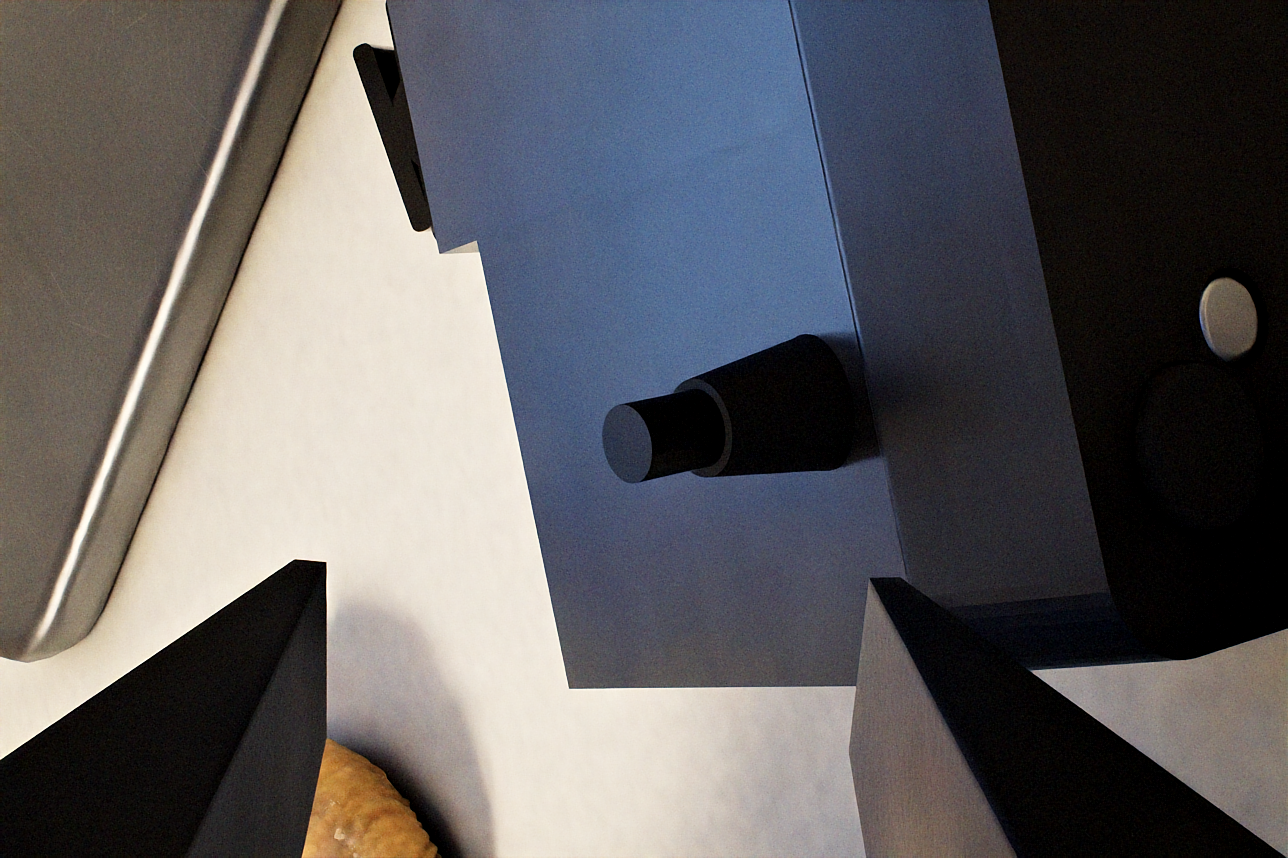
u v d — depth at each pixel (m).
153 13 0.382
